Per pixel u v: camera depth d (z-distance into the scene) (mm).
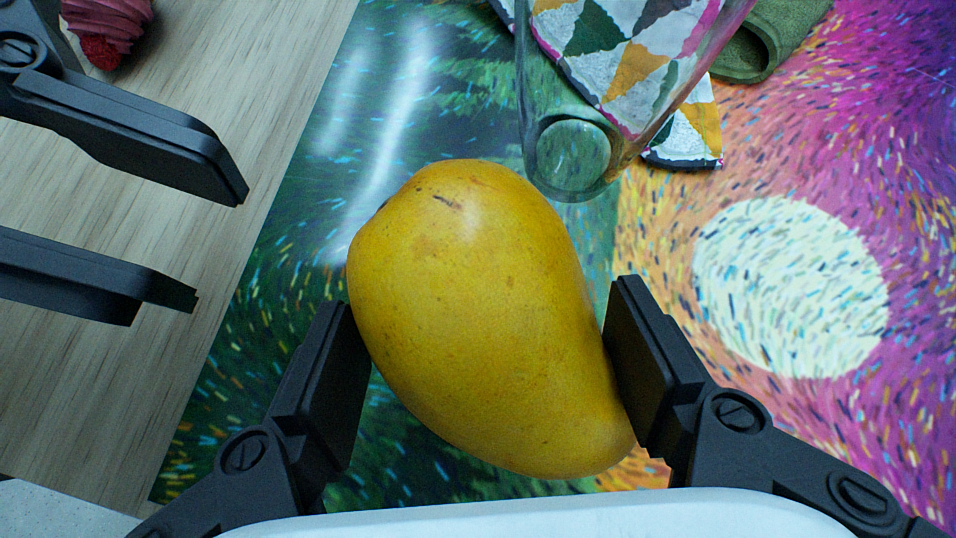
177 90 253
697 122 223
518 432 101
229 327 205
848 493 65
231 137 241
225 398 195
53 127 96
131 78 258
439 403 100
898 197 211
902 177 214
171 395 197
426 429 187
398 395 109
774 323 195
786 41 223
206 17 270
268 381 197
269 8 270
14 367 205
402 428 188
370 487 181
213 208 227
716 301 199
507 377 94
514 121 235
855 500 64
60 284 82
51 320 212
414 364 96
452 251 89
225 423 192
